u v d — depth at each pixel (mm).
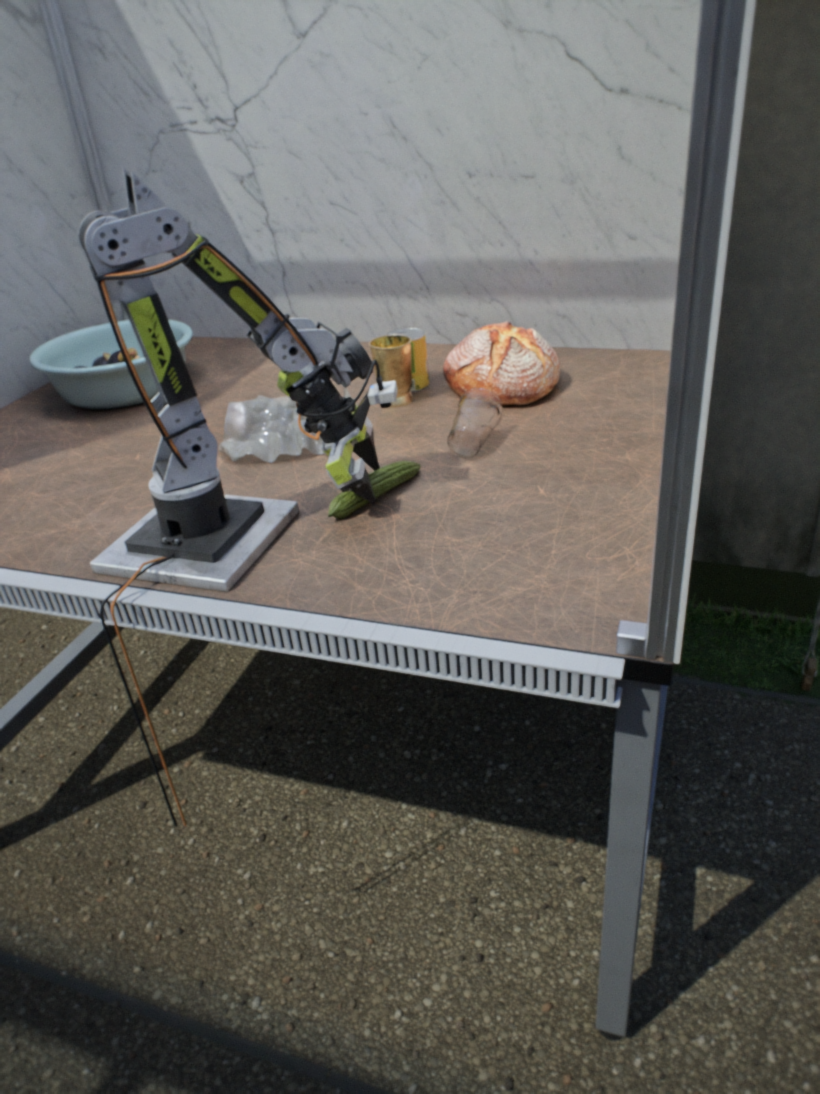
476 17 1458
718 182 616
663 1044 1291
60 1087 1311
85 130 1790
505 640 921
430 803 1732
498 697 1988
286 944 1487
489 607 973
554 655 894
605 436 1341
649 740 943
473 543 1096
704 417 714
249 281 988
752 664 2012
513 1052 1299
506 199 1604
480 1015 1352
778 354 1816
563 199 1570
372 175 1663
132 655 2249
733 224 1710
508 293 1701
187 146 1758
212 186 1788
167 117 1738
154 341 977
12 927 1564
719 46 577
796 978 1360
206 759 1894
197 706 2051
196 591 1054
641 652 871
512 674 908
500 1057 1294
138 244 922
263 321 1030
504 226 1632
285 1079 1293
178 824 1740
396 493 1234
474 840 1644
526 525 1124
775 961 1387
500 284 1696
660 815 1658
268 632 997
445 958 1440
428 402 1527
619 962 1186
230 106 1683
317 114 1635
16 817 1794
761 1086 1229
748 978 1367
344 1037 1340
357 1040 1334
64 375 1544
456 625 949
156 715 2035
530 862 1590
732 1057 1266
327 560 1091
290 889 1584
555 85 1474
